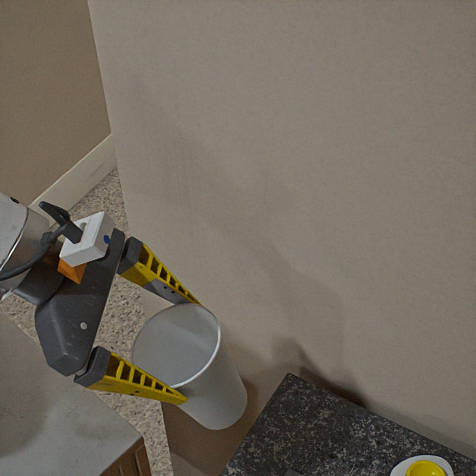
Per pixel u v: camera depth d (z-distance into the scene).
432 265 0.735
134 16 0.737
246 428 1.159
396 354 0.851
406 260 0.749
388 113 0.649
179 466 1.397
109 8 0.748
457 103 0.607
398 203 0.708
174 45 0.733
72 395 0.909
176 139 0.819
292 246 0.829
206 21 0.693
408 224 0.718
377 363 0.880
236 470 0.857
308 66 0.663
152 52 0.755
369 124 0.668
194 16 0.697
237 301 0.953
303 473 0.851
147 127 0.833
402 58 0.608
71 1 2.212
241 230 0.859
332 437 0.882
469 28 0.562
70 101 2.367
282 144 0.739
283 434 0.887
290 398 0.921
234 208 0.841
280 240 0.833
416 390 0.873
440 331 0.788
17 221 0.594
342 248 0.788
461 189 0.659
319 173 0.738
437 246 0.716
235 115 0.749
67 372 0.616
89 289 0.639
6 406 0.901
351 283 0.815
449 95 0.607
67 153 2.445
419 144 0.653
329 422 0.896
